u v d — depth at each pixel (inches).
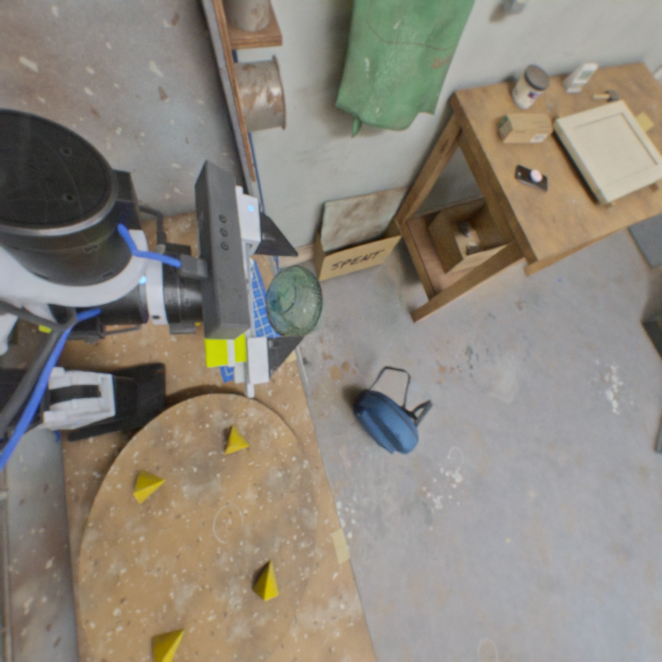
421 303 64.02
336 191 44.57
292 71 25.48
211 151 21.43
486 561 51.84
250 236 9.31
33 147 4.12
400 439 39.21
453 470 55.22
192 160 21.49
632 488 61.02
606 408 65.29
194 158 21.40
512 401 61.49
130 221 5.17
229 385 22.72
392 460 53.67
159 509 18.22
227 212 6.89
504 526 54.09
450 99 35.52
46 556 16.74
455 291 45.38
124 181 4.82
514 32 30.98
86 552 17.01
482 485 55.44
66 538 18.28
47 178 4.10
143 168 20.51
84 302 5.42
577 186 33.87
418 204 51.44
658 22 38.59
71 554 18.27
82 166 4.44
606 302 74.05
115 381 18.74
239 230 7.07
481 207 54.63
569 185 33.66
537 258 29.72
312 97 28.53
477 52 31.44
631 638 52.74
